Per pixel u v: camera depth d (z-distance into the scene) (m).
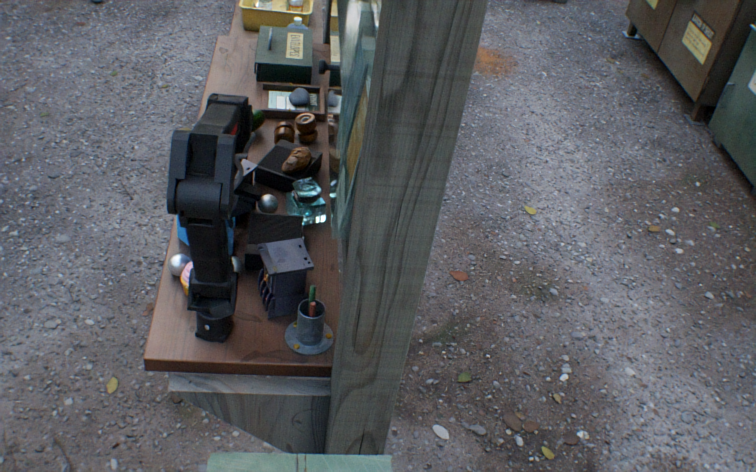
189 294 1.229
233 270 1.256
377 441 1.250
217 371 1.256
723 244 3.257
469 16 0.756
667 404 2.489
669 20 4.339
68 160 3.131
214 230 1.038
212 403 1.253
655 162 3.726
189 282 1.225
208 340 1.270
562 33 4.872
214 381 1.250
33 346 2.349
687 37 4.121
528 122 3.863
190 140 0.998
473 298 2.785
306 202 1.524
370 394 1.162
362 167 0.947
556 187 3.434
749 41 3.595
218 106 1.157
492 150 3.615
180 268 1.359
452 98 0.820
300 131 1.756
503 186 3.384
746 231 3.363
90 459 2.064
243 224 1.524
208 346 1.264
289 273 1.275
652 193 3.501
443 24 0.761
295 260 1.293
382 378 1.137
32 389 2.219
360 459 0.945
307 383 1.273
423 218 0.931
